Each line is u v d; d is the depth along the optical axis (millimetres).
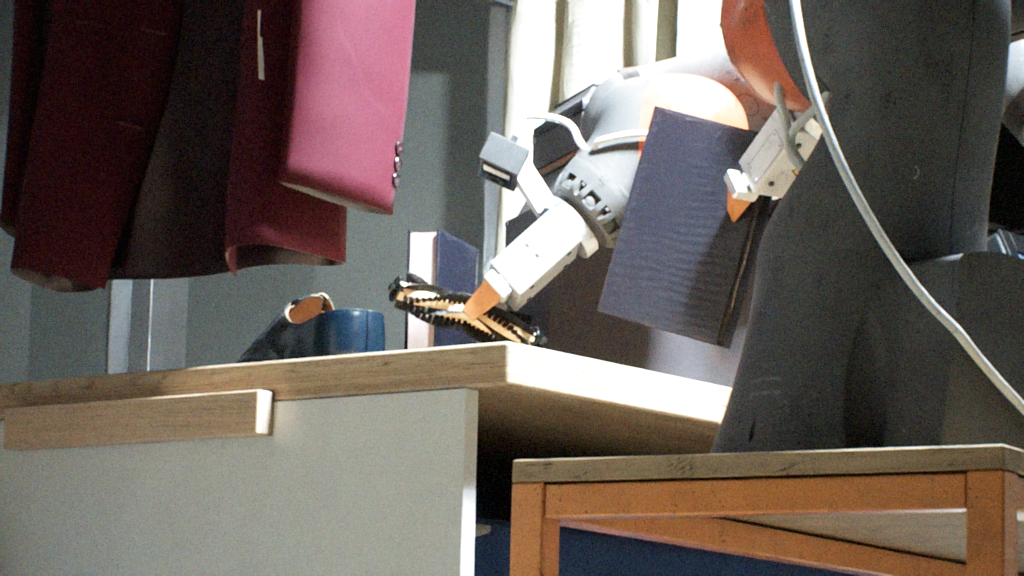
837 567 2465
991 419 2018
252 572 2629
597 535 2708
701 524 2239
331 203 2739
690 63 3115
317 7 2714
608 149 3000
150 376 2745
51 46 2924
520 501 2030
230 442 2669
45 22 2980
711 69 3111
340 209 2747
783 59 2156
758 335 2107
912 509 1886
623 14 3658
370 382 2574
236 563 2643
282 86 2731
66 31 2919
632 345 3188
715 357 3219
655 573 2771
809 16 2118
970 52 2081
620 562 2727
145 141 2920
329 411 2599
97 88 2911
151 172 2918
